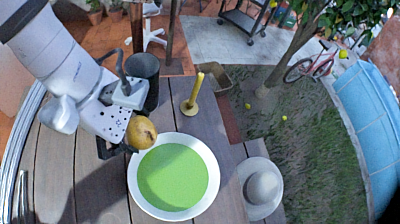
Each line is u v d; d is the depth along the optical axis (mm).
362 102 1517
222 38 2238
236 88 1703
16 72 845
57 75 139
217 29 2370
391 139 863
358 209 796
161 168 406
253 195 609
